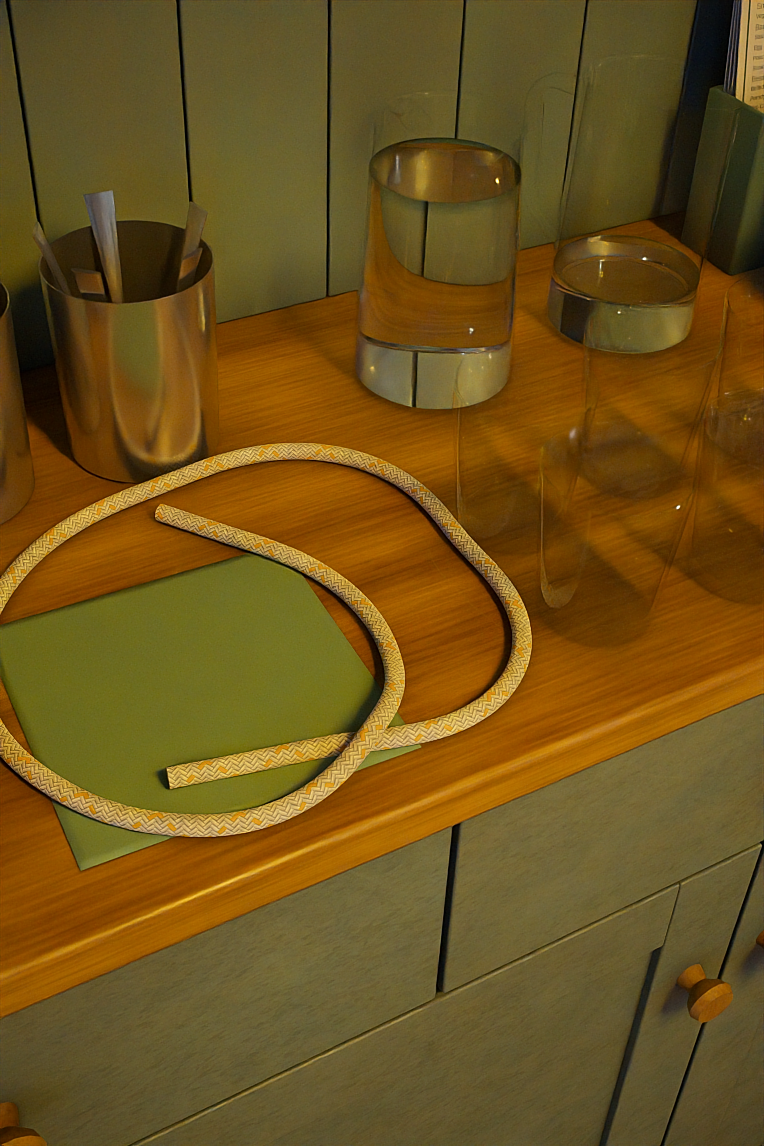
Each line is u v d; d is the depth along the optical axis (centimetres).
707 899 86.0
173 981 62.2
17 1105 61.9
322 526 76.5
